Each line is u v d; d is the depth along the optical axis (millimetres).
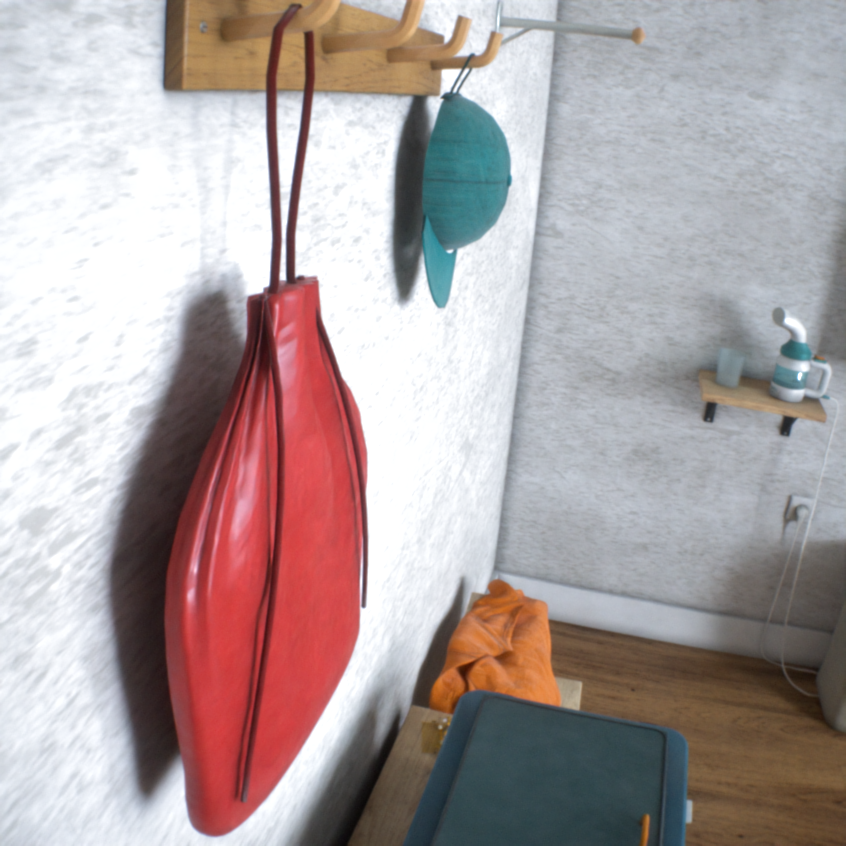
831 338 2082
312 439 590
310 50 503
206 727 507
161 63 454
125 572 522
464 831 954
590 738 1123
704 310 2156
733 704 2270
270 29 475
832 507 2251
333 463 652
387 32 618
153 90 453
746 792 1940
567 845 940
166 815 623
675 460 2335
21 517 409
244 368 516
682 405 2270
